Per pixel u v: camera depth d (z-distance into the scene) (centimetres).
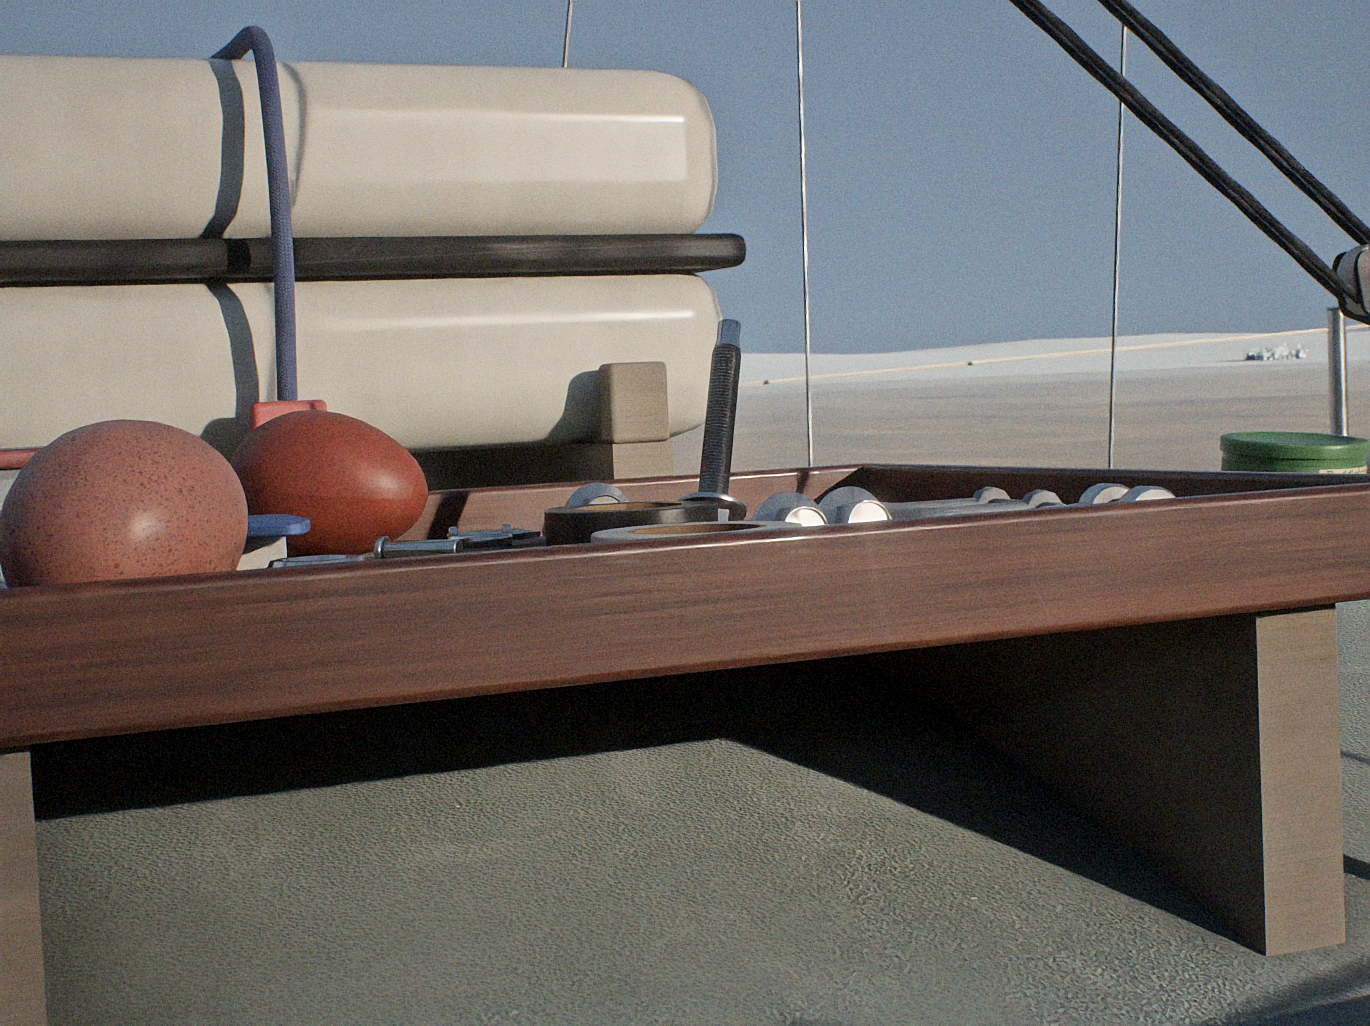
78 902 62.5
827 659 88.1
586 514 75.3
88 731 49.3
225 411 123.0
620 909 65.0
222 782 71.3
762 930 64.7
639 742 77.4
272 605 51.0
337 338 125.4
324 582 51.5
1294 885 66.9
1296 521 64.4
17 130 117.3
